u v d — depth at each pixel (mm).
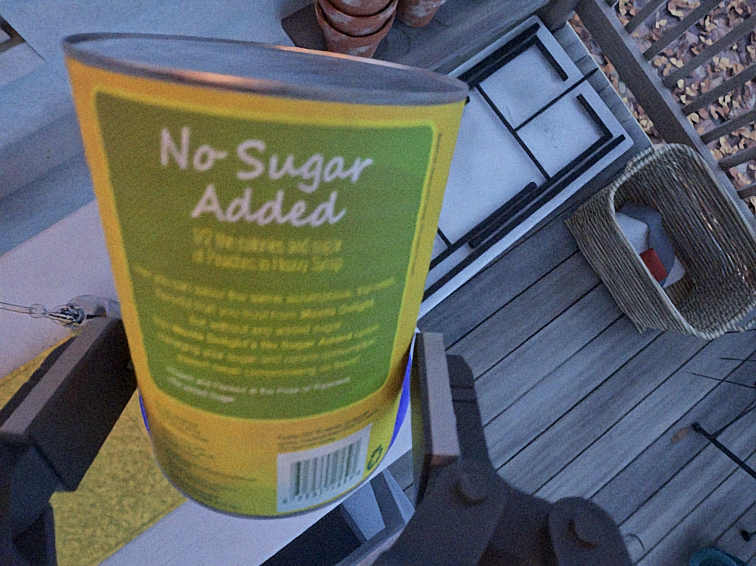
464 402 98
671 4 2414
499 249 1477
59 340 632
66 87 704
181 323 78
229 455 95
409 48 873
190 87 56
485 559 76
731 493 1564
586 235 1481
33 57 623
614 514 1497
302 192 64
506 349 1494
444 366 100
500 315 1502
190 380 85
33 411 86
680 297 1593
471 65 1521
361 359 90
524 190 1476
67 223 647
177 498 631
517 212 1471
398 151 68
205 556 634
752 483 1579
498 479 77
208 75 55
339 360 86
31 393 89
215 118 58
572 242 1562
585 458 1500
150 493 627
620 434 1525
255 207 64
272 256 69
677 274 1547
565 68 1571
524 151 1520
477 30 897
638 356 1559
